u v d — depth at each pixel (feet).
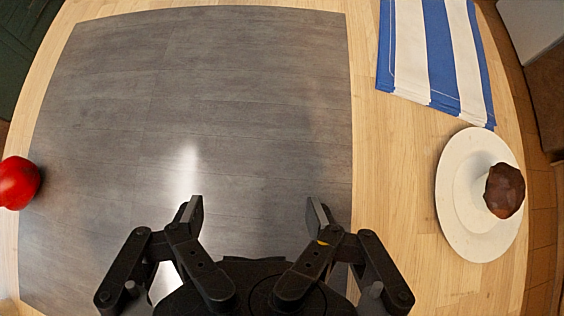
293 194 0.919
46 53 1.061
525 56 4.508
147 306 0.274
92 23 1.106
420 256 0.874
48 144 0.926
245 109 0.992
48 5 3.499
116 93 0.996
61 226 0.840
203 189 0.912
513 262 0.861
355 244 0.431
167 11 1.117
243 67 1.038
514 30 4.739
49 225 0.835
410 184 0.943
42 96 0.990
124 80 1.013
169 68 1.030
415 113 1.020
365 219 0.906
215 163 0.936
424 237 0.893
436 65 1.059
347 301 0.295
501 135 1.020
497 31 5.142
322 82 1.032
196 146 0.950
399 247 0.882
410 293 0.294
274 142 0.963
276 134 0.971
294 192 0.921
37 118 0.956
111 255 0.830
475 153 0.959
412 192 0.936
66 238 0.829
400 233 0.896
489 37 1.192
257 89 1.014
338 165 0.950
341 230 0.446
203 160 0.938
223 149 0.950
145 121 0.968
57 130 0.945
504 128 1.031
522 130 4.375
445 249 0.881
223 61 1.043
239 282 0.319
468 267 0.861
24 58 3.272
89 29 1.095
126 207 0.881
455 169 0.919
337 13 1.136
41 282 0.761
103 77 1.016
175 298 0.277
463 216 0.899
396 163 0.962
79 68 1.029
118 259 0.318
